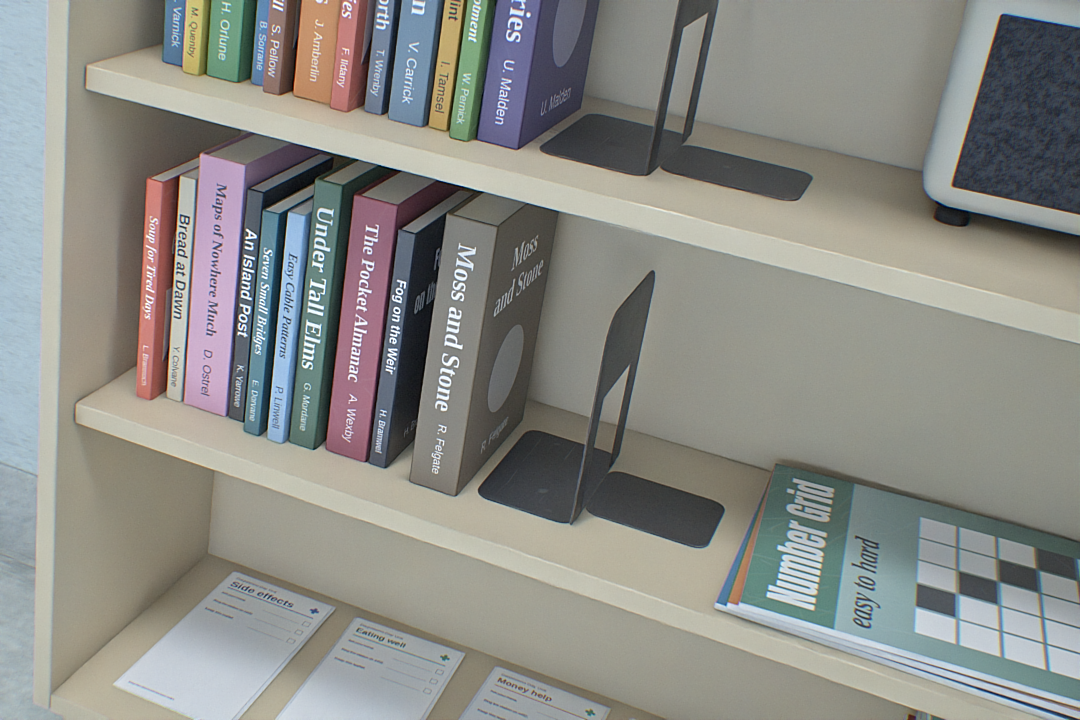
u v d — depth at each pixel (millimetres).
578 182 898
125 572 1258
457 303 993
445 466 1041
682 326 1139
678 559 1010
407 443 1104
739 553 1018
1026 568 1028
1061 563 1040
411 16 938
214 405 1111
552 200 896
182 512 1331
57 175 1012
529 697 1265
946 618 954
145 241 1070
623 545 1017
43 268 1044
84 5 978
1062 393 1043
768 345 1117
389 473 1067
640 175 927
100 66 997
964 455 1086
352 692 1240
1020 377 1051
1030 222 895
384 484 1051
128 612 1284
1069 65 848
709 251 1110
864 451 1115
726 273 1110
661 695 1261
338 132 938
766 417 1137
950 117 887
